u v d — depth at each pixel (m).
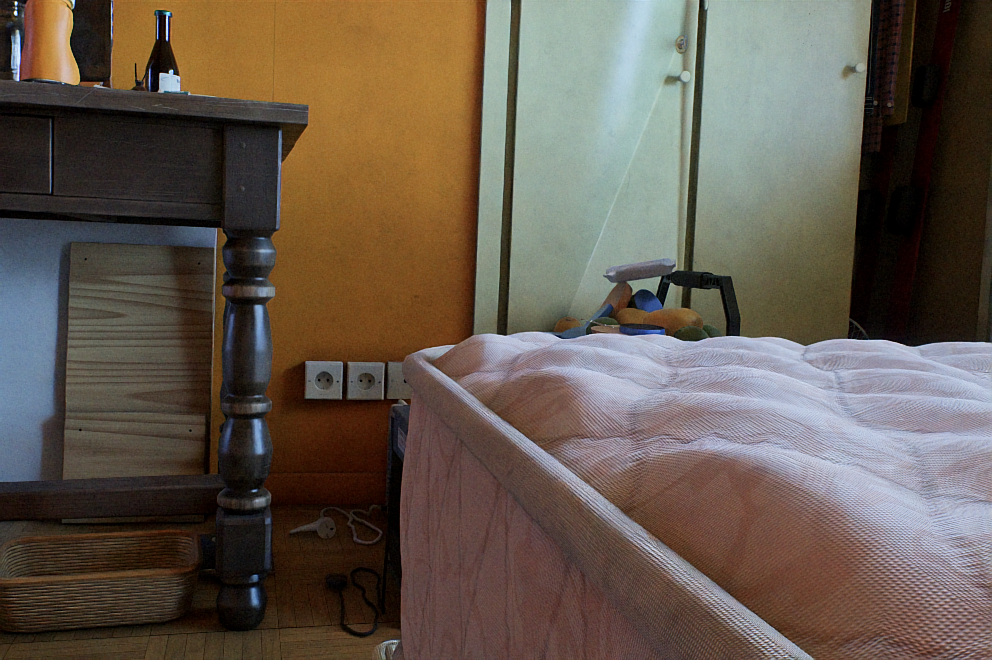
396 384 2.083
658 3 2.119
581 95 2.102
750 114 2.185
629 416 0.256
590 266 2.141
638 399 0.285
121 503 1.565
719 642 0.121
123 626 1.378
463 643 0.296
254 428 1.355
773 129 2.199
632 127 2.132
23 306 1.887
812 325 2.262
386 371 2.094
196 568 1.397
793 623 0.132
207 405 1.933
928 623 0.122
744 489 0.170
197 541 1.503
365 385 2.061
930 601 0.125
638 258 2.161
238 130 1.302
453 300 2.110
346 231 2.051
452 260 2.102
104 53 1.421
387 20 2.029
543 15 2.070
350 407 2.086
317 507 2.060
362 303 2.071
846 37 2.215
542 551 0.215
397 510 1.672
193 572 1.396
